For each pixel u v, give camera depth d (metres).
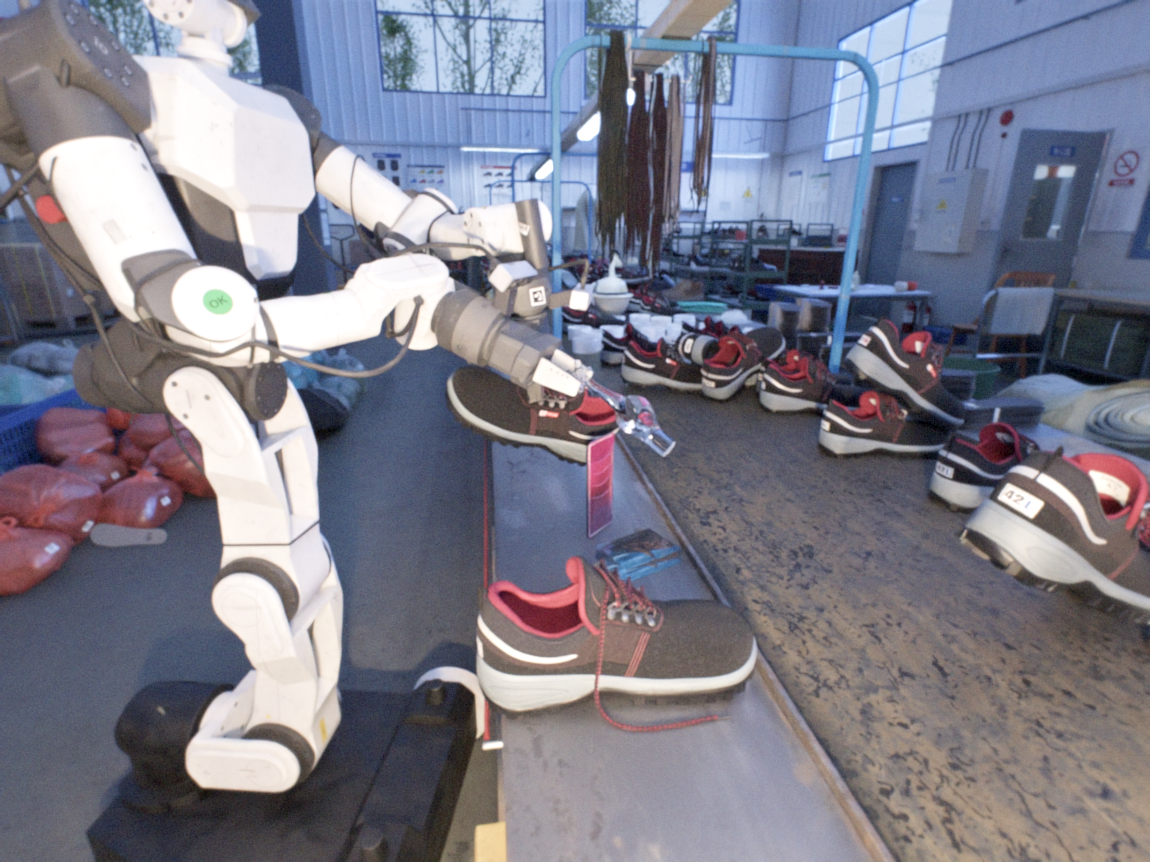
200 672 1.694
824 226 9.342
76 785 1.350
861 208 1.823
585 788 0.522
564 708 0.601
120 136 0.603
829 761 0.536
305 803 1.130
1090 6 5.162
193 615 1.940
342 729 1.297
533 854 0.466
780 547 0.918
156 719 1.106
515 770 0.538
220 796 1.143
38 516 2.162
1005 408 1.472
